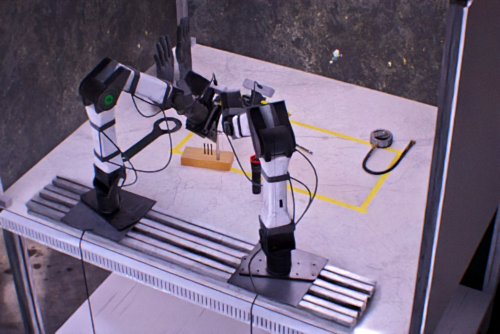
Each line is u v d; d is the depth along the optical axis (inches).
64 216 104.12
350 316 92.12
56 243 104.86
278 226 93.81
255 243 100.63
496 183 101.84
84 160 115.60
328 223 105.60
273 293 94.21
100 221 103.39
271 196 91.22
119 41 124.11
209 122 108.49
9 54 104.50
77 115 120.15
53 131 116.37
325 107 124.45
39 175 113.25
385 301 95.64
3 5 101.15
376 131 117.97
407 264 100.02
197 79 104.68
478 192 92.57
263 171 90.85
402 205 107.98
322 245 102.66
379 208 107.60
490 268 131.52
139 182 111.95
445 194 77.75
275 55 132.56
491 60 80.37
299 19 127.34
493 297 134.50
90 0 115.58
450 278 91.75
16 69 106.39
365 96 126.53
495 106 88.20
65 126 118.42
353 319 91.89
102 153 99.52
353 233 104.18
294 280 95.62
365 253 101.53
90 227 102.59
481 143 86.63
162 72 120.31
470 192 88.39
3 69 104.29
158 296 134.60
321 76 130.70
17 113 108.84
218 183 111.65
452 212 82.84
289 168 113.85
